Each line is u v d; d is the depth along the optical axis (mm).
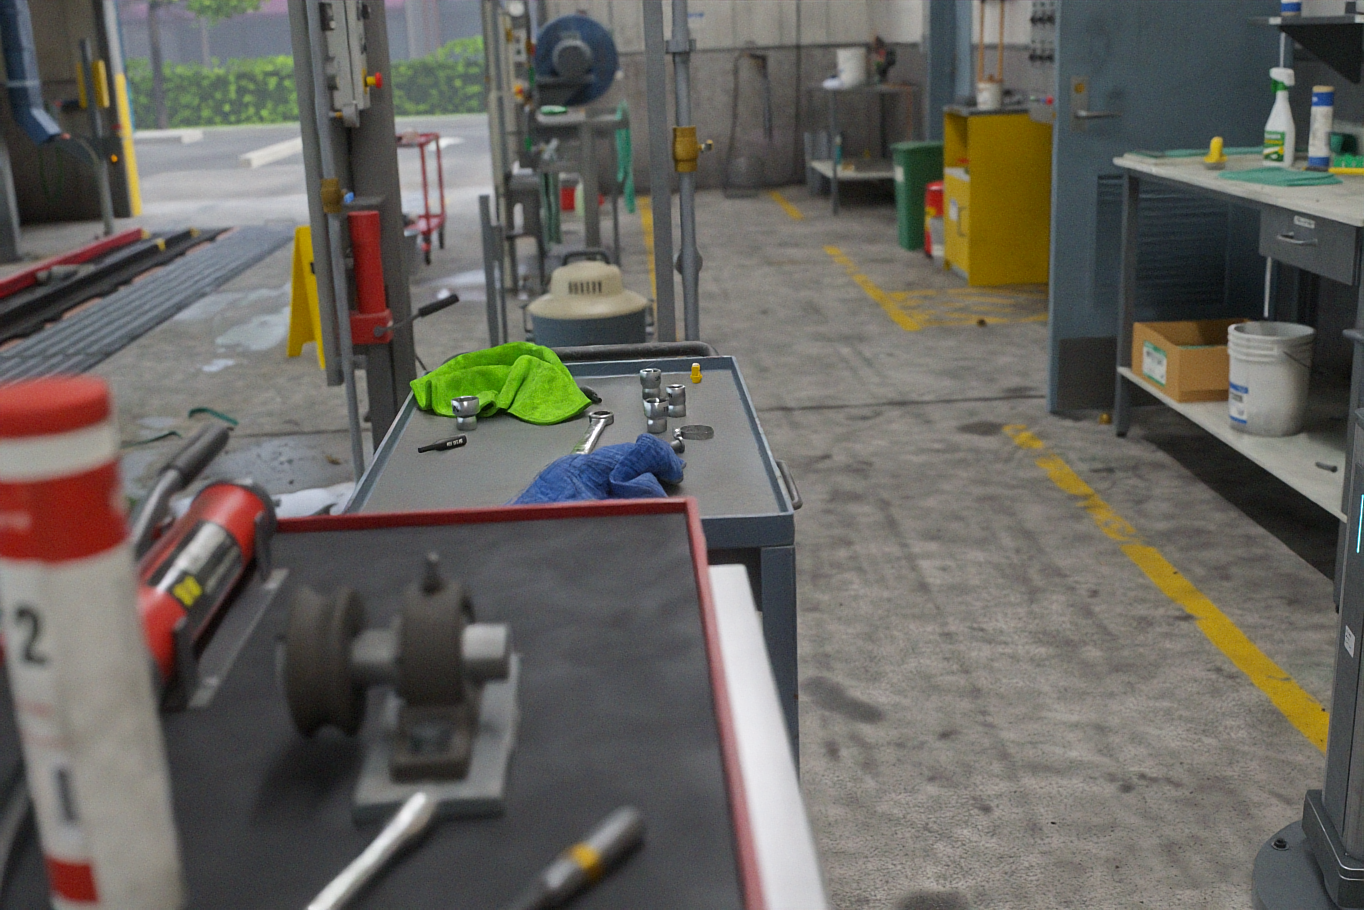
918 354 6175
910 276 8103
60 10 12567
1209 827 2488
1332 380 4483
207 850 696
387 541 1124
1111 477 4414
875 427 5079
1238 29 4807
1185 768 2688
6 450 563
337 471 4828
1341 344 4565
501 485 1635
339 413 5600
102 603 589
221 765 779
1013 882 2356
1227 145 4908
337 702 747
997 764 2736
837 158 10860
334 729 816
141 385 6234
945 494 4323
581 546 1094
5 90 12727
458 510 1158
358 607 797
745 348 6436
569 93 10300
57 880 619
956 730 2876
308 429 5383
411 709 752
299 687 747
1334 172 3810
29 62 10318
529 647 916
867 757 2785
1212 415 4148
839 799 2637
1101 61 4811
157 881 628
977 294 7482
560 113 9050
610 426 1863
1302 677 3032
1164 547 3814
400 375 3996
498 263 5608
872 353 6231
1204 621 3337
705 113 13018
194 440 1005
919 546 3902
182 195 14825
